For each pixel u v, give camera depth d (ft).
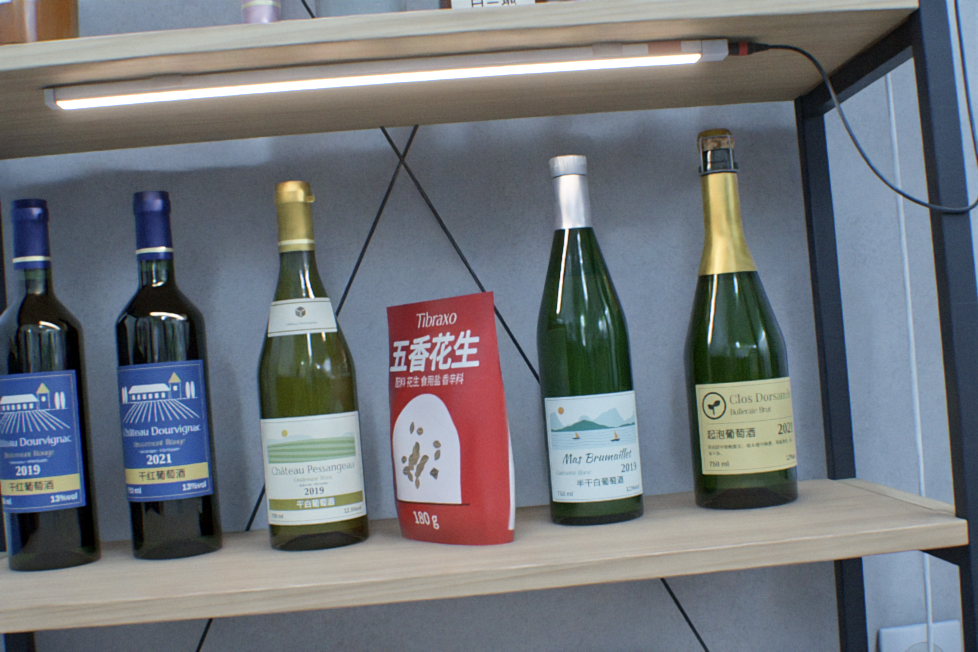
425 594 2.512
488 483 2.818
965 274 2.593
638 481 3.066
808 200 3.526
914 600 3.667
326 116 3.276
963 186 2.598
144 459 2.992
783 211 3.676
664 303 3.648
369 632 3.575
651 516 3.081
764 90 3.394
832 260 3.507
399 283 3.607
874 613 3.659
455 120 3.485
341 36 2.534
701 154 3.178
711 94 3.397
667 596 3.625
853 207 3.689
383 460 3.591
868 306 3.683
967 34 3.725
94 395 3.549
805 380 3.666
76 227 3.559
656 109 3.663
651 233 3.652
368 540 3.068
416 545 2.920
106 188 3.567
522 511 3.397
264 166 3.595
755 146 3.677
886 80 3.200
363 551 2.889
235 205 3.587
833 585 3.654
